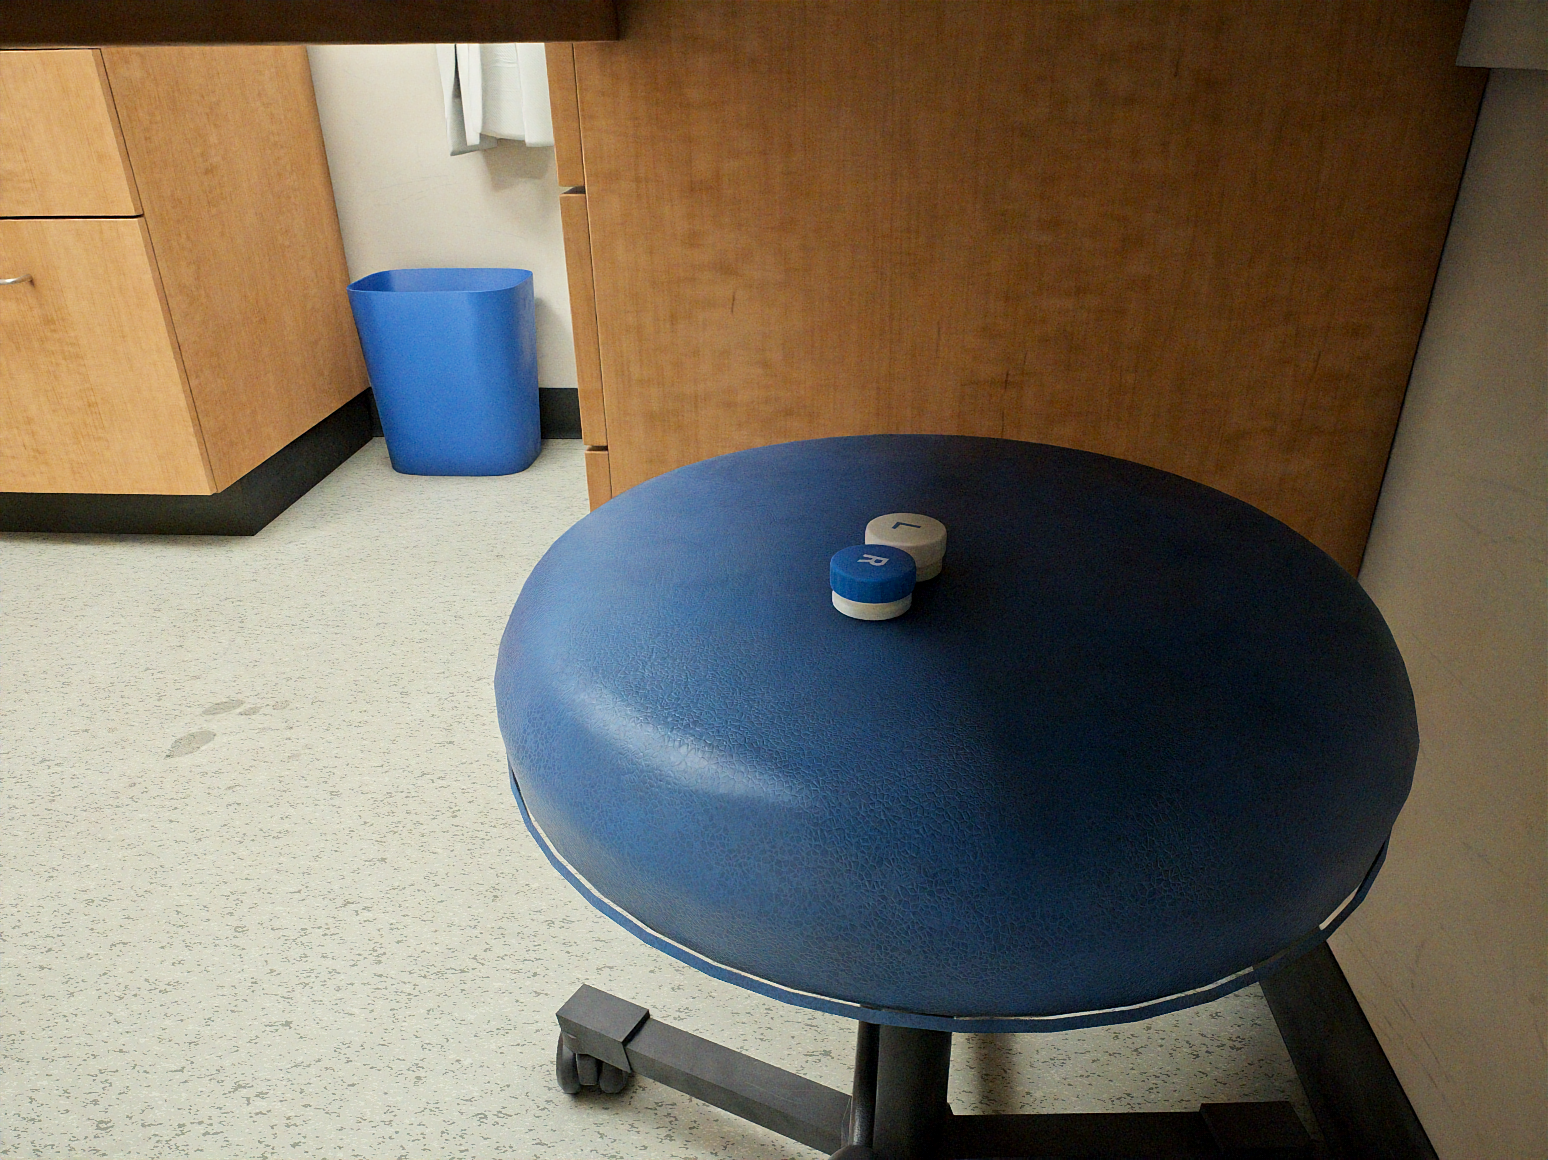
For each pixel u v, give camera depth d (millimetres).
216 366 1601
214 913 968
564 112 652
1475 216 615
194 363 1548
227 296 1626
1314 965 794
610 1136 764
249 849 1045
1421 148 622
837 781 321
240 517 1705
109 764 1174
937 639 384
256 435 1713
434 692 1294
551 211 1934
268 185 1732
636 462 749
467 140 1787
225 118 1611
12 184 1412
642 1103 787
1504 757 577
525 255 1974
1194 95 619
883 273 678
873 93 632
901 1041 558
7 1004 879
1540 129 558
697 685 365
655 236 679
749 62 630
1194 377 692
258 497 1730
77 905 980
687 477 541
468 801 1106
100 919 964
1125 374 695
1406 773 366
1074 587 419
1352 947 744
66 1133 773
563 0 509
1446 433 640
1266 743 334
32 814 1099
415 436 1911
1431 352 658
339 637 1419
